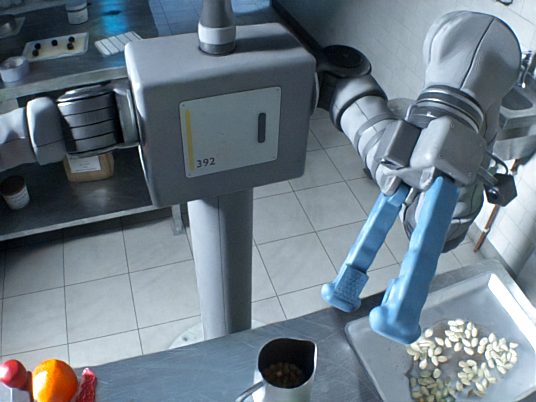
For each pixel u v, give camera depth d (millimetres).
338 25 3230
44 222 1983
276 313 1949
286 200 2448
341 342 854
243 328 1346
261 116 830
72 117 726
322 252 2202
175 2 4477
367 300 925
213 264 1118
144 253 2148
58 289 1968
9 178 2024
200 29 764
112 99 759
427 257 330
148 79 720
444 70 390
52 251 2122
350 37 3102
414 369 811
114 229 2247
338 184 2557
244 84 779
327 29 3413
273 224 2320
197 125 797
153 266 2096
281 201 2441
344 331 871
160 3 4455
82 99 725
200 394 767
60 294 1950
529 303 923
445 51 389
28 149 717
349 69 858
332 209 2414
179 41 823
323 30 3483
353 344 815
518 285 1009
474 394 772
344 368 814
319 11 3476
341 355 834
